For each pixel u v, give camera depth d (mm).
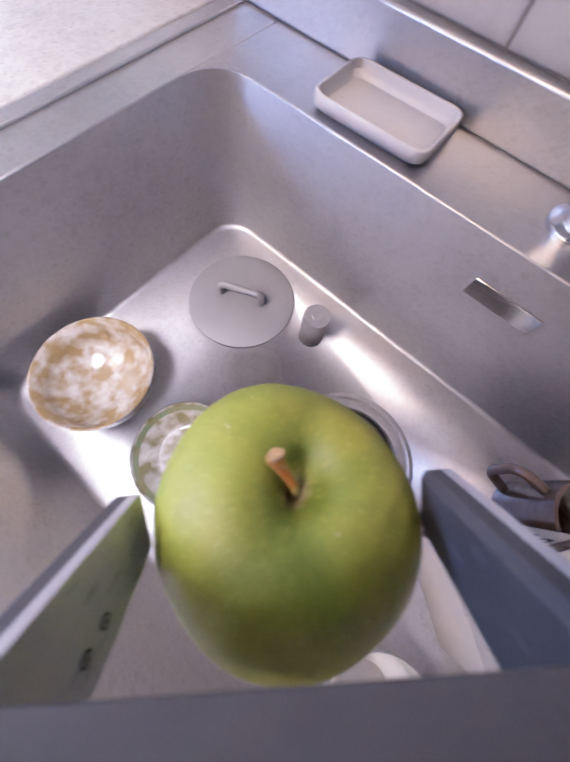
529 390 339
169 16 337
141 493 344
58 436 380
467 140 296
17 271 312
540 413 350
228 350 427
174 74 310
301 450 94
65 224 318
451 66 275
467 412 412
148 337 428
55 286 353
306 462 95
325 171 327
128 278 425
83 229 335
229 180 427
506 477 387
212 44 328
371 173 294
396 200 296
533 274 258
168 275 462
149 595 295
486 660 250
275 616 69
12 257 301
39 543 242
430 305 352
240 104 341
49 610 57
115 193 336
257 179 405
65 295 370
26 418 382
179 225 432
